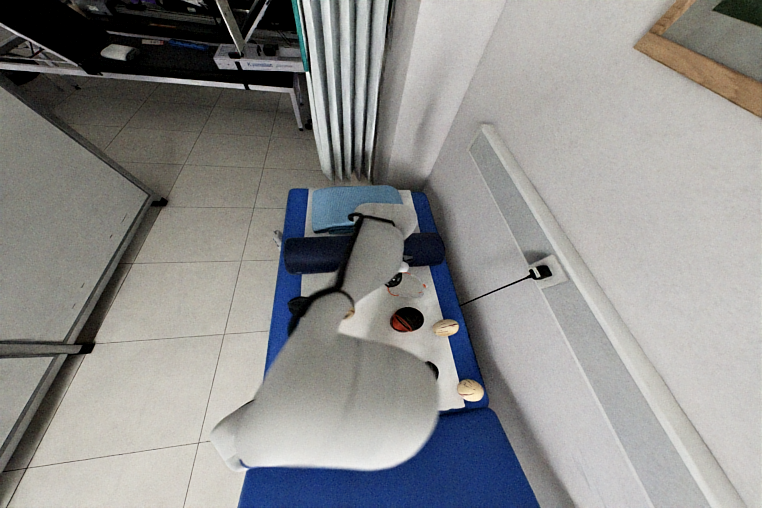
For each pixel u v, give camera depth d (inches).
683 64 13.24
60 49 62.59
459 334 32.80
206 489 37.83
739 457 12.39
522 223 24.48
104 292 51.52
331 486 21.31
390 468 22.70
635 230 16.39
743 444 12.24
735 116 11.98
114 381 43.52
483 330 36.10
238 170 77.42
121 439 39.53
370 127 51.80
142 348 46.93
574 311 19.24
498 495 21.78
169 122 85.59
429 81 35.58
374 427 4.80
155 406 42.44
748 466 12.12
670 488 13.82
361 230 12.10
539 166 24.20
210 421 42.40
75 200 44.13
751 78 11.17
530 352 26.71
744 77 11.27
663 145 14.73
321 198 39.33
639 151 15.95
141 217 58.00
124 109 85.94
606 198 18.11
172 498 36.80
